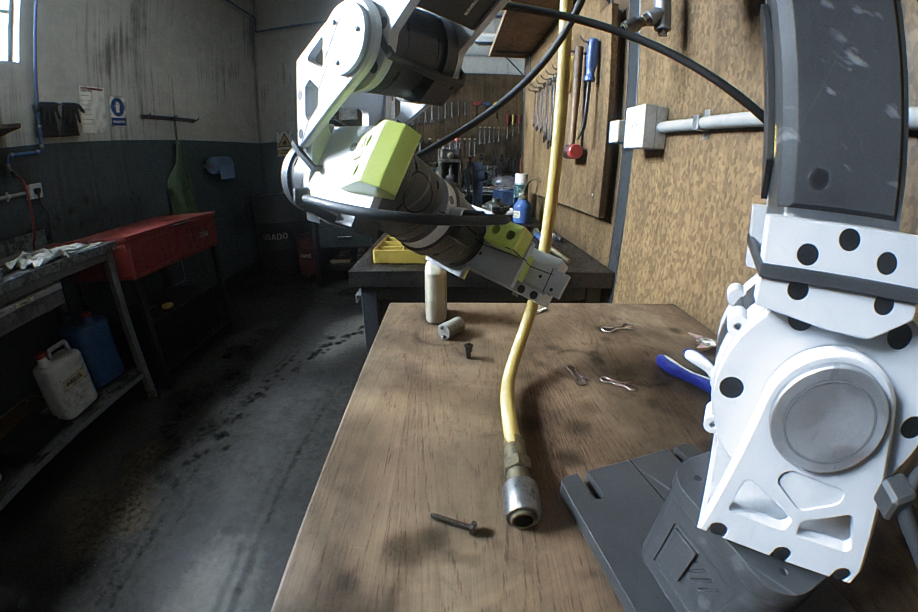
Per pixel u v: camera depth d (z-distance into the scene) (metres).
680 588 0.146
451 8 0.168
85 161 1.599
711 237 0.482
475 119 0.274
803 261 0.084
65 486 1.060
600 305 0.577
